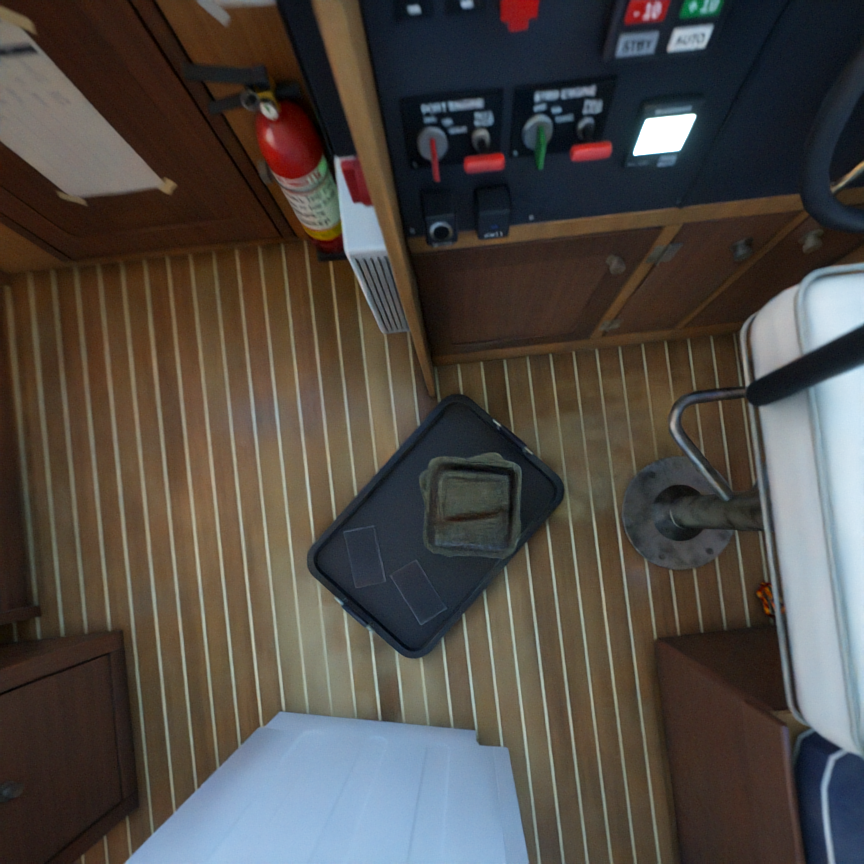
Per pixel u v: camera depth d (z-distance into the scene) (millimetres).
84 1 576
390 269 727
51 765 862
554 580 1077
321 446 1084
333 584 1042
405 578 1057
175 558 1077
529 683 1071
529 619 1074
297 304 1093
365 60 353
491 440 1072
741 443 1086
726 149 514
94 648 987
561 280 745
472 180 517
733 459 1085
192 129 768
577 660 1072
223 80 629
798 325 372
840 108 361
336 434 1085
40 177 832
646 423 1086
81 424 1085
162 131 768
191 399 1087
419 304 769
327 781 814
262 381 1088
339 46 280
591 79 424
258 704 1069
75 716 924
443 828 723
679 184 554
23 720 820
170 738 1066
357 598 1062
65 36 614
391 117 439
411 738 999
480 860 660
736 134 498
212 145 803
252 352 1090
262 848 643
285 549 1078
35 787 828
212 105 675
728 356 1091
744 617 1075
